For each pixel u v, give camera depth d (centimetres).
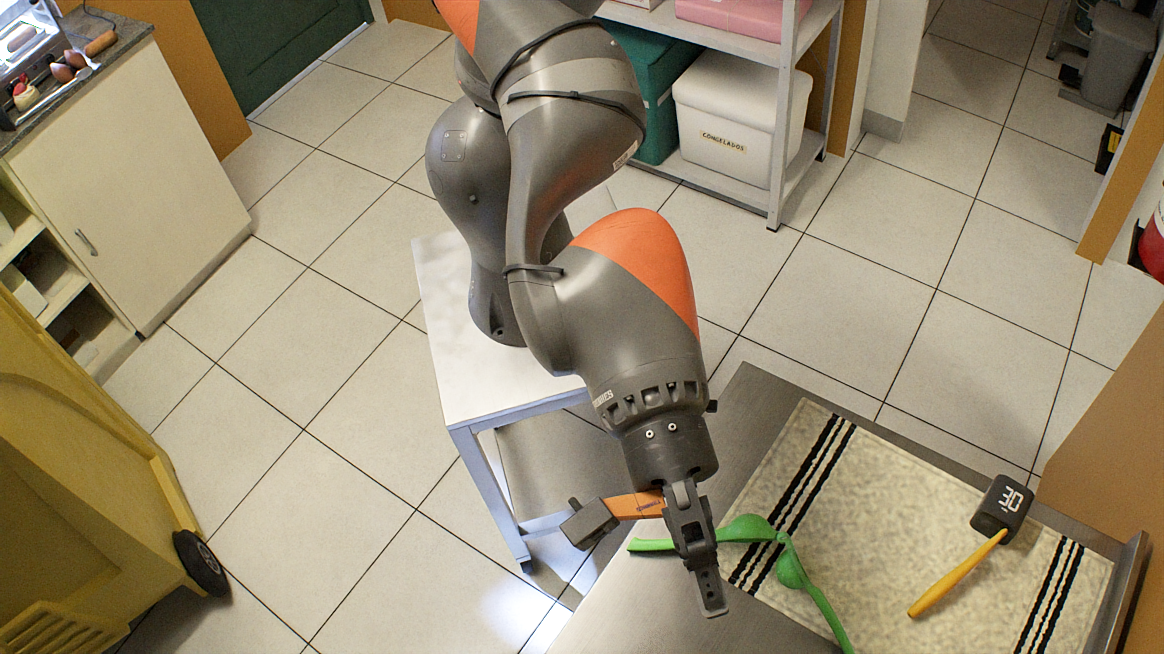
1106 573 87.5
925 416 201.0
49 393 156.5
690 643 91.8
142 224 226.6
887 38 233.3
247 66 307.1
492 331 140.5
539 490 202.7
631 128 71.3
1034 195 242.6
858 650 87.9
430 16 334.5
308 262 261.1
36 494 133.2
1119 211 204.5
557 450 209.0
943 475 99.7
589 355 68.0
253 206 282.6
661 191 260.7
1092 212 216.7
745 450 106.4
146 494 185.2
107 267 221.1
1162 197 100.6
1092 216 213.5
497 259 125.7
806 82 225.7
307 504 207.2
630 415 65.4
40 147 185.6
